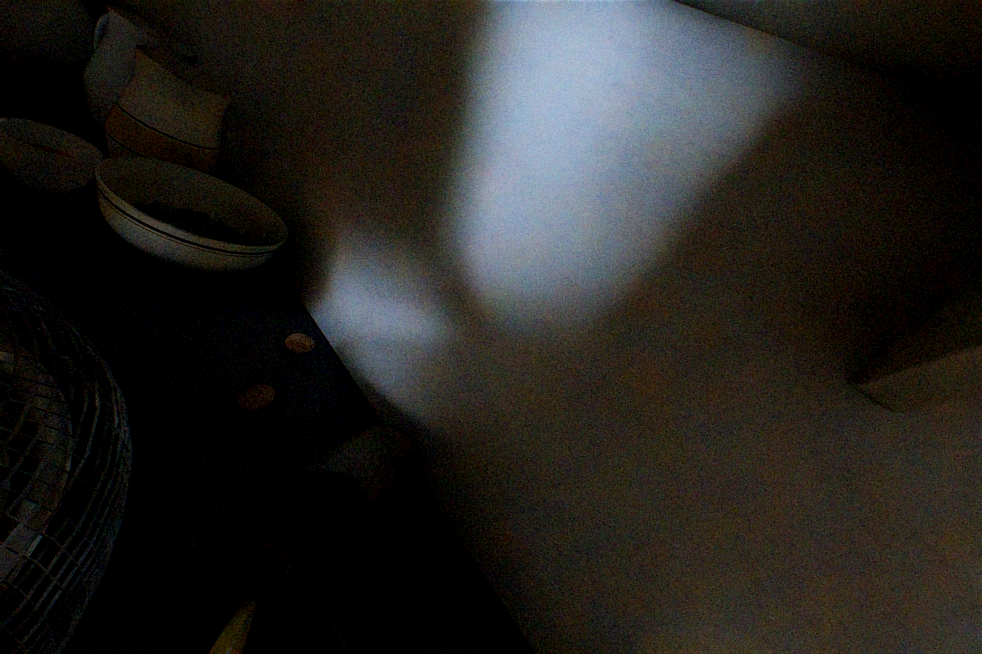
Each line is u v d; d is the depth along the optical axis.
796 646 0.189
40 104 0.429
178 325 0.302
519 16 0.288
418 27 0.345
